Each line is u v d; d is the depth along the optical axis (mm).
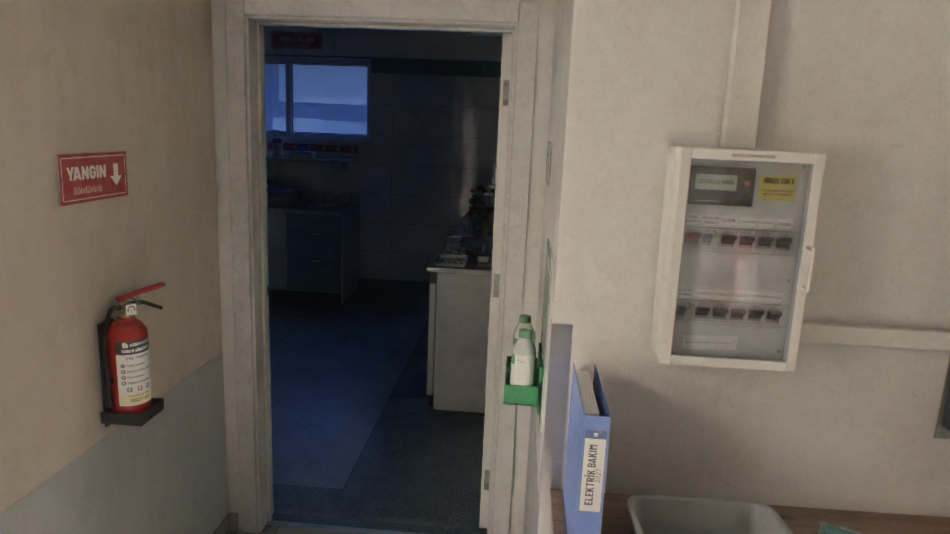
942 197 1389
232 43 2464
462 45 6611
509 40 2548
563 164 1438
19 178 1562
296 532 2884
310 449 3625
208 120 2491
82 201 1788
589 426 1230
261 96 2589
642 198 1439
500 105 2598
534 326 2599
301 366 4851
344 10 2409
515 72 2418
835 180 1400
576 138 1425
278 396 4305
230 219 2611
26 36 1556
